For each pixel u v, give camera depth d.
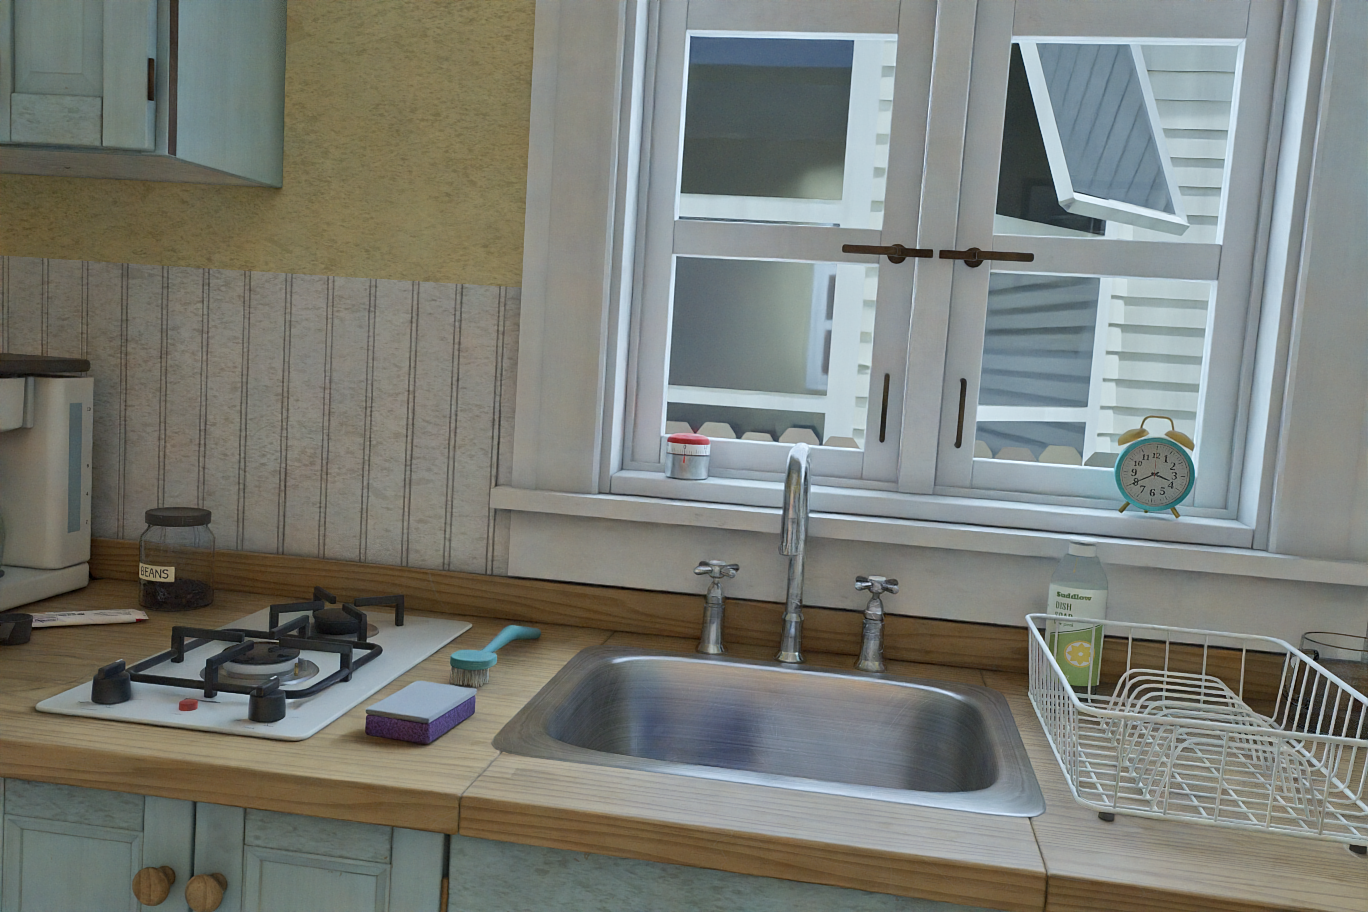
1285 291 1.501
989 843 1.019
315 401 1.728
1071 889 0.966
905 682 1.494
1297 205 1.491
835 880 0.998
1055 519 1.570
